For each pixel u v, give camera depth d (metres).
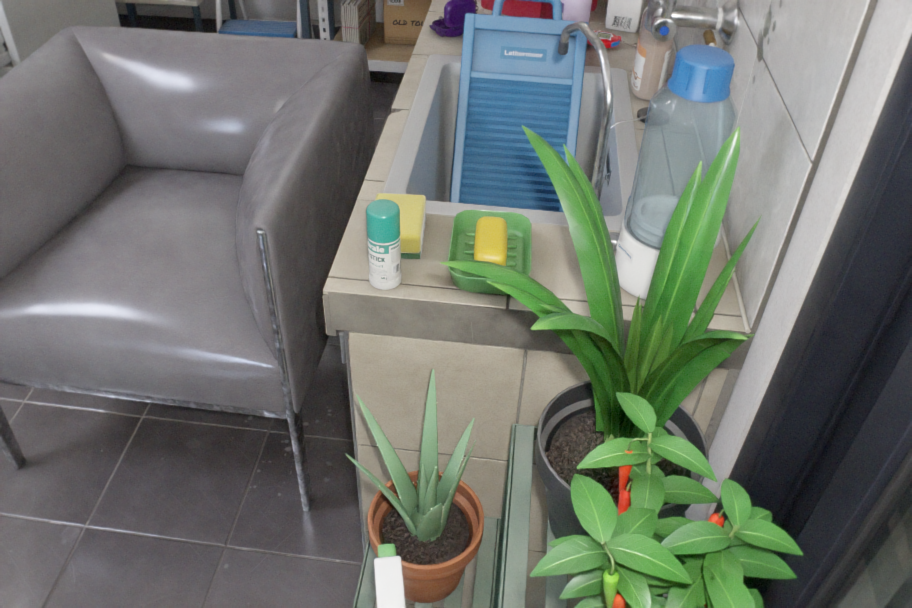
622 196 0.994
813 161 0.675
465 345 0.868
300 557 1.538
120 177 1.717
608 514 0.380
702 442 0.679
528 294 0.539
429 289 0.847
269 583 1.492
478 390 0.913
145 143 1.677
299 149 1.306
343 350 0.977
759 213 0.810
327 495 1.650
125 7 3.384
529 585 1.182
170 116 1.634
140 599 1.457
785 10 0.778
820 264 0.667
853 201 0.611
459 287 0.840
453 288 0.851
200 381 1.384
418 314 0.846
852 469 0.580
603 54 0.761
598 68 1.284
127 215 1.534
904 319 0.625
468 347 0.870
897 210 0.584
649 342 0.616
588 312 0.825
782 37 0.781
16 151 1.419
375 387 0.930
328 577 1.506
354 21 2.927
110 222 1.519
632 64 1.304
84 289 1.404
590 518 0.379
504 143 1.288
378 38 3.148
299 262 1.301
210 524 1.586
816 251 0.666
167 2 2.921
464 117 1.282
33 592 1.457
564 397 0.723
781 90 0.772
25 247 1.464
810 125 0.685
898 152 0.544
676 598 0.398
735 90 0.946
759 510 0.418
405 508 0.835
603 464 0.423
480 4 1.491
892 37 0.553
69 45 1.646
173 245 1.473
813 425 0.745
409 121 1.128
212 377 1.374
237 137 1.639
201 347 1.359
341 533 1.581
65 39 1.654
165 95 1.629
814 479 0.772
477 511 0.855
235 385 1.379
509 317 0.834
